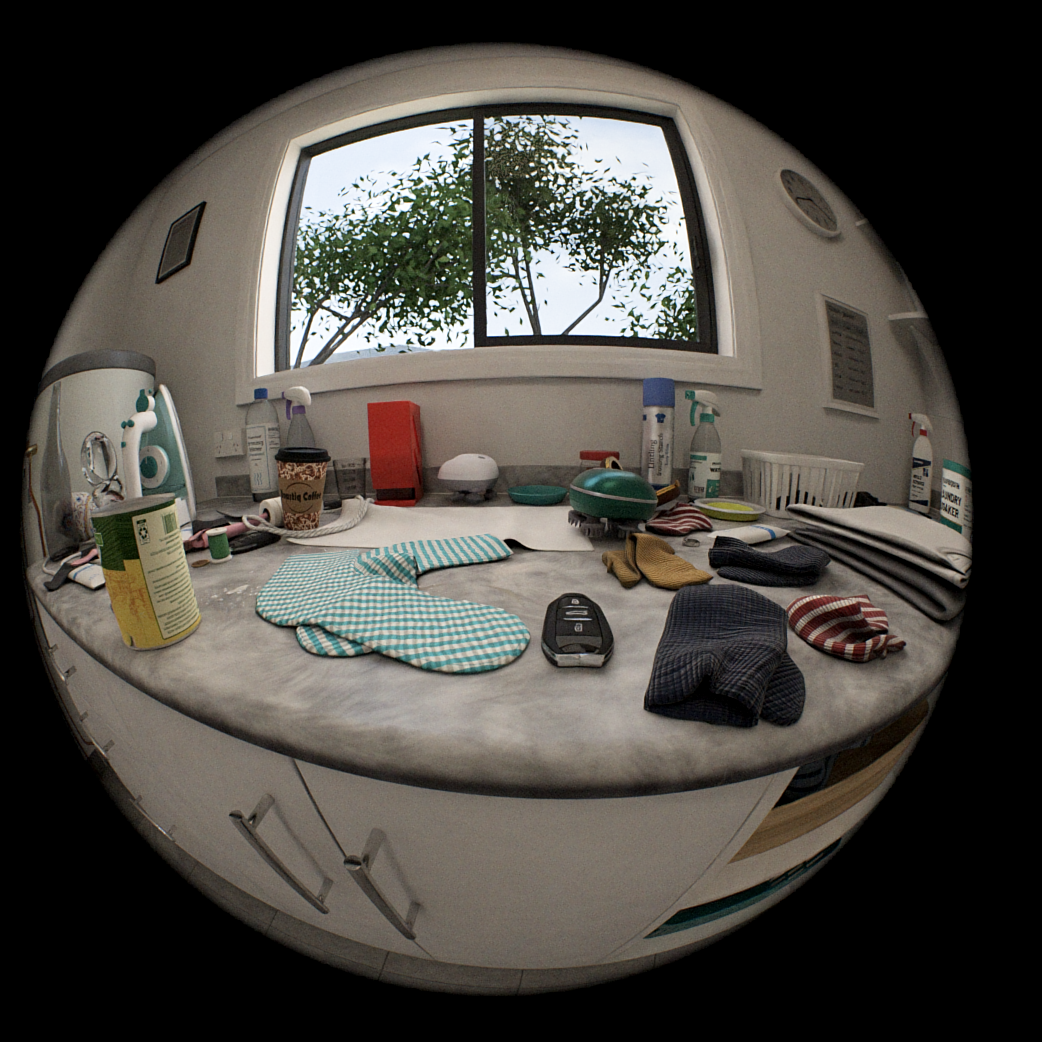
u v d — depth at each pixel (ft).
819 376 2.163
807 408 2.243
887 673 0.440
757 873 0.740
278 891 1.007
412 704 0.563
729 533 1.329
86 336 2.061
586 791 0.434
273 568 1.173
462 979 1.080
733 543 1.127
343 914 0.935
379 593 0.909
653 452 2.178
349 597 0.866
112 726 0.836
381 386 2.594
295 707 0.527
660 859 0.576
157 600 0.617
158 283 2.504
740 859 0.845
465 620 0.820
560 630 0.722
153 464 1.627
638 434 2.476
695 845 0.557
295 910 1.128
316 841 0.696
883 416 2.109
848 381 2.072
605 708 0.543
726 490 2.416
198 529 1.499
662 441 2.140
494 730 0.508
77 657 0.762
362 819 0.623
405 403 2.052
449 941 0.888
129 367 1.874
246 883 1.140
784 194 1.683
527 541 1.409
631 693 0.573
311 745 0.482
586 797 0.441
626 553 1.120
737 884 0.732
